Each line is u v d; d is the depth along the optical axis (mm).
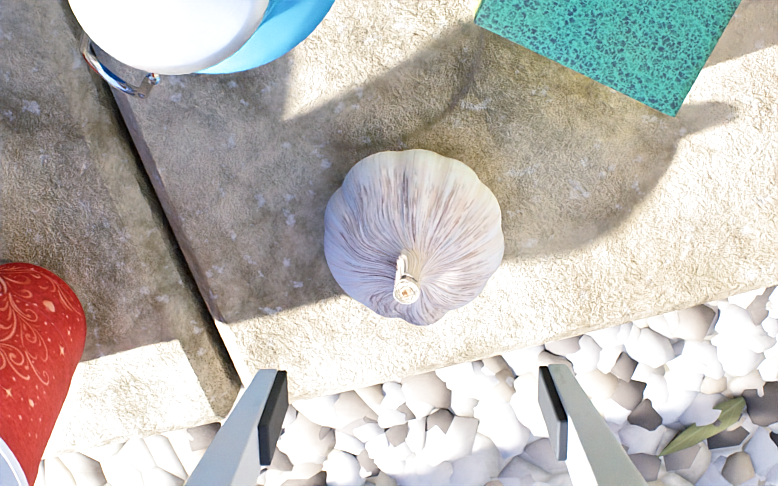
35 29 377
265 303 420
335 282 413
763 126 370
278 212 402
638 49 331
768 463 464
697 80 365
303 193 398
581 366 449
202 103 386
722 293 403
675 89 336
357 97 380
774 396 448
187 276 434
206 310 443
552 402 204
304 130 387
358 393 466
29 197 408
